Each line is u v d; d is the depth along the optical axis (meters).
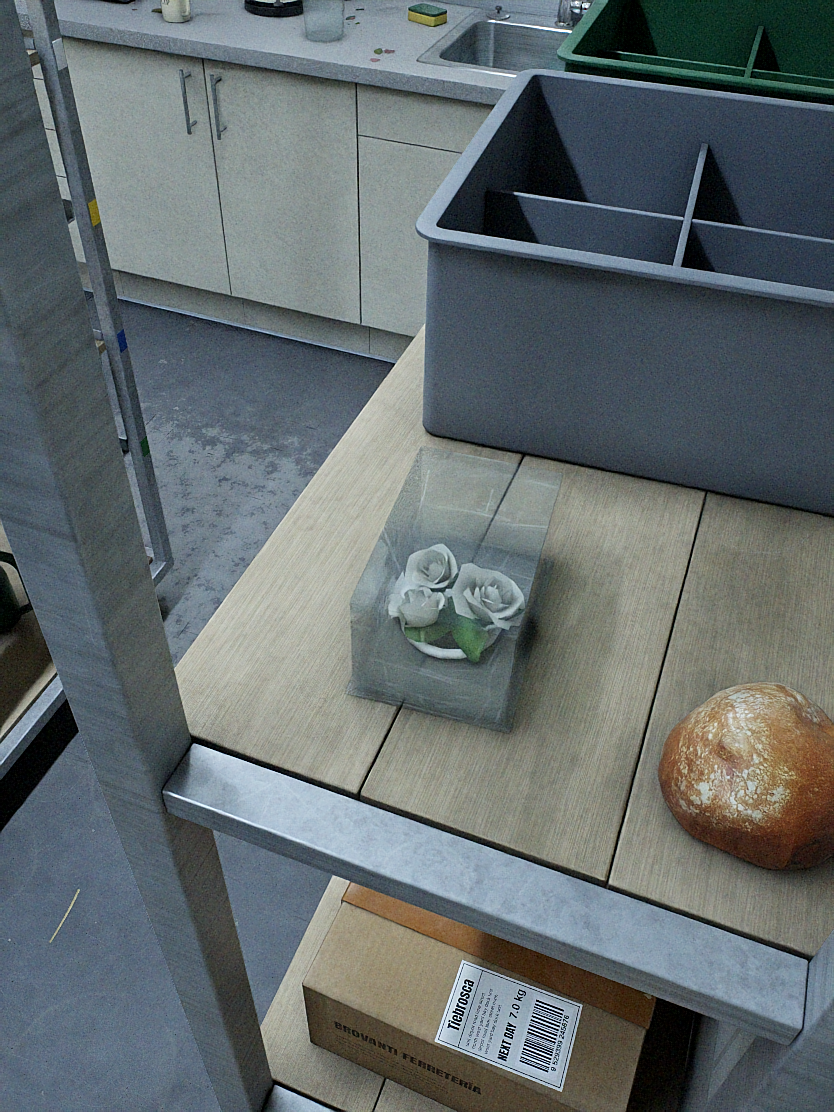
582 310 0.645
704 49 1.150
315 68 2.448
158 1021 1.639
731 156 0.861
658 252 0.770
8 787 1.954
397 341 3.038
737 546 0.675
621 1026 0.856
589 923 0.478
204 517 2.548
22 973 1.691
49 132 2.916
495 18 2.700
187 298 3.231
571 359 0.672
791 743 0.482
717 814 0.485
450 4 2.806
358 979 0.880
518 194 0.773
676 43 1.156
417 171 2.574
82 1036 1.619
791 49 1.121
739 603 0.636
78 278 0.347
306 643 0.602
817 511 0.697
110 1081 1.571
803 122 0.826
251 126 2.662
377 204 2.679
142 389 2.956
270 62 2.481
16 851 1.855
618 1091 0.818
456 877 0.493
